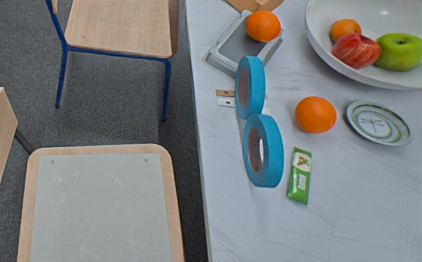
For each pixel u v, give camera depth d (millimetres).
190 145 1514
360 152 737
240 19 904
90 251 889
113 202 956
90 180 991
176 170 1454
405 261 641
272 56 881
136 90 1677
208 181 707
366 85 828
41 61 1789
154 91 1672
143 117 1595
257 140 713
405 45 788
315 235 651
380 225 665
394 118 765
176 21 1329
